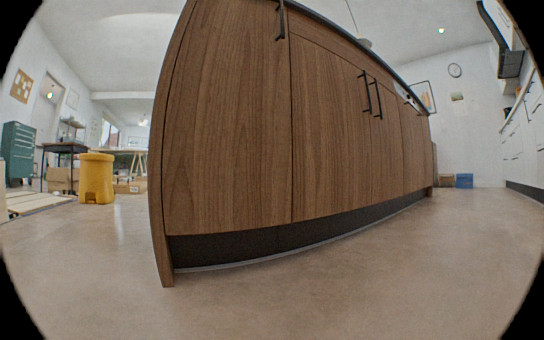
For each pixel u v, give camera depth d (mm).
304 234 564
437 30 1377
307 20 518
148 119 6519
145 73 3115
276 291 333
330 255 506
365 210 741
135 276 298
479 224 416
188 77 334
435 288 216
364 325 194
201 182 350
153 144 303
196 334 182
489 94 1149
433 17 1171
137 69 2858
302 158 475
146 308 207
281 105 445
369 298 267
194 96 342
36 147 1858
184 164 334
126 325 142
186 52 327
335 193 537
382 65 781
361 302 260
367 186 631
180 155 330
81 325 76
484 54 961
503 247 169
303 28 504
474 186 1604
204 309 252
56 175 872
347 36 611
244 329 212
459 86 1703
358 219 713
